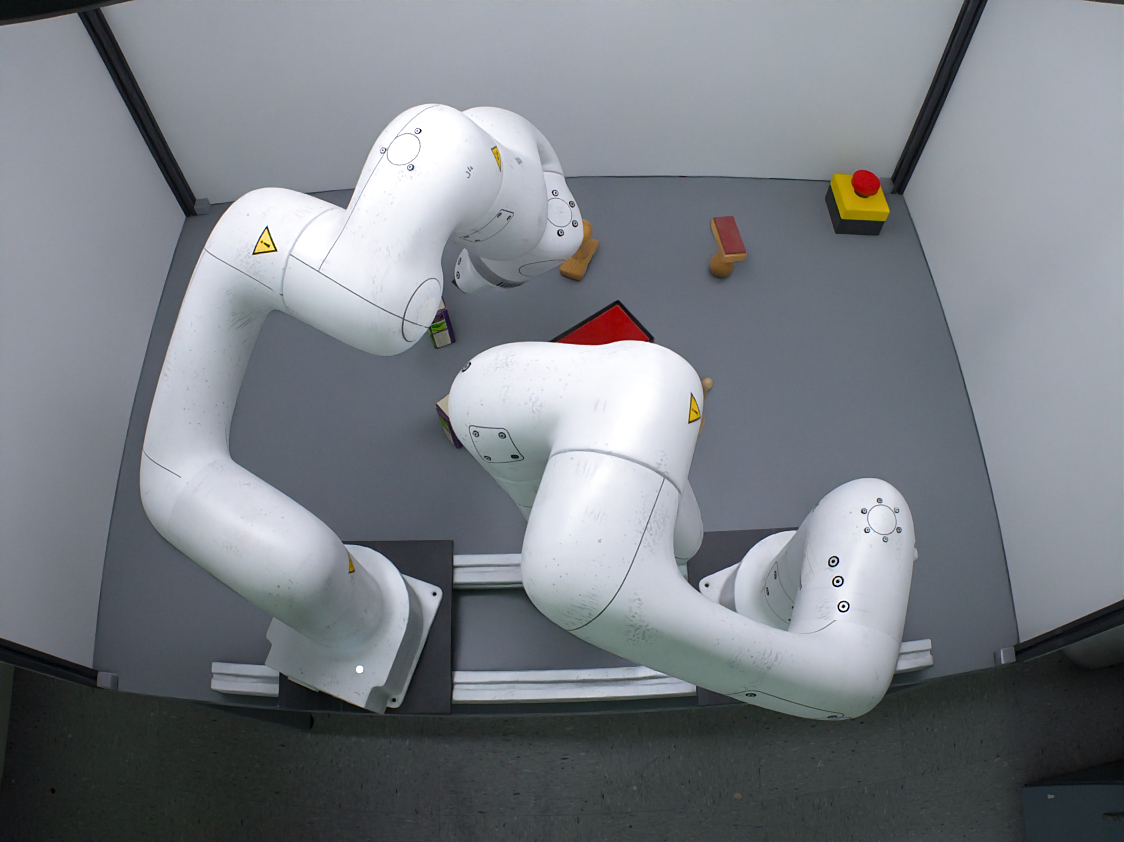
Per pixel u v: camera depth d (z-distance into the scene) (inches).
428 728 53.96
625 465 15.80
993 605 30.15
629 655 16.03
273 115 35.08
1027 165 27.34
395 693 26.91
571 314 36.76
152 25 28.61
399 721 54.15
